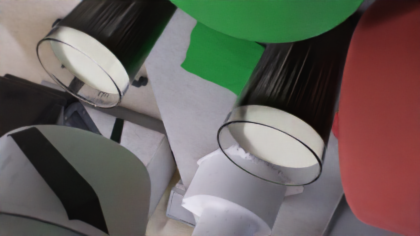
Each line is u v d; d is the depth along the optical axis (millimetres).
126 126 2557
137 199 152
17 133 147
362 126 185
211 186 522
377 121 180
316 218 620
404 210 186
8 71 3134
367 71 186
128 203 146
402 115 171
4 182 130
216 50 379
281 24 191
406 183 177
